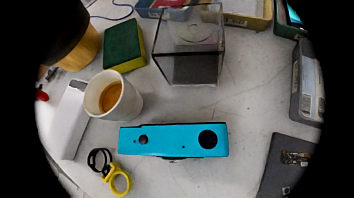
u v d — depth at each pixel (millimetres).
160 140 117
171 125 120
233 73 189
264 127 158
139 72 225
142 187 164
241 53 197
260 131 157
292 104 148
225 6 220
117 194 155
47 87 278
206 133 112
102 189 172
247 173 145
